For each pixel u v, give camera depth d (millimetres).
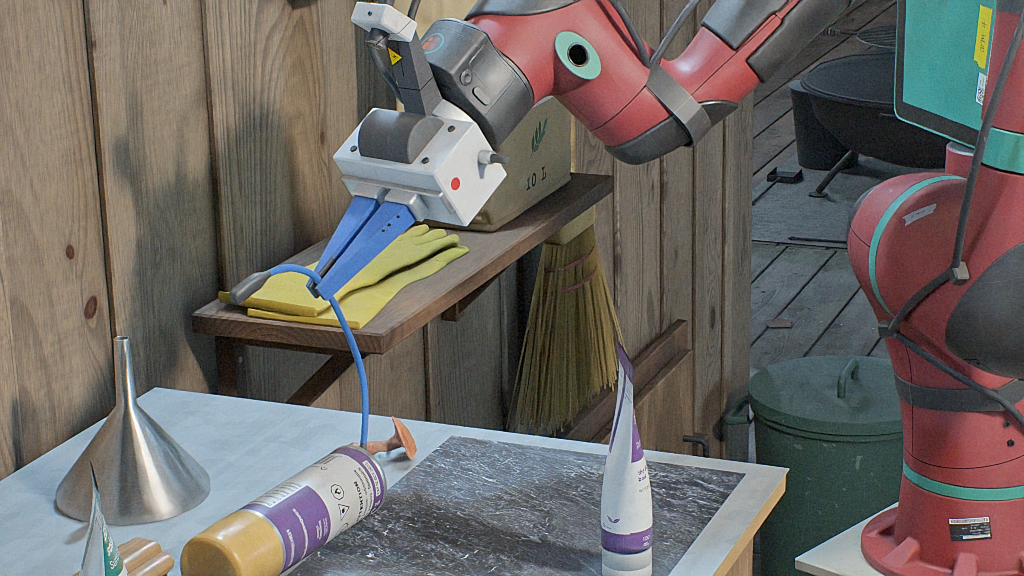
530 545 1491
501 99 1592
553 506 1559
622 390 1403
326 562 1470
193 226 1897
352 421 1747
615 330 3065
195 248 1904
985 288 1589
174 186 1859
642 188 3128
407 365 2376
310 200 2111
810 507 3424
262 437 1715
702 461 1643
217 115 1903
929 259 1650
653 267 3216
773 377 3557
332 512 1471
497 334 2628
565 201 2250
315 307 1841
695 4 1657
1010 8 1539
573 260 2662
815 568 1899
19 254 1648
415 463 1652
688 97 1655
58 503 1577
